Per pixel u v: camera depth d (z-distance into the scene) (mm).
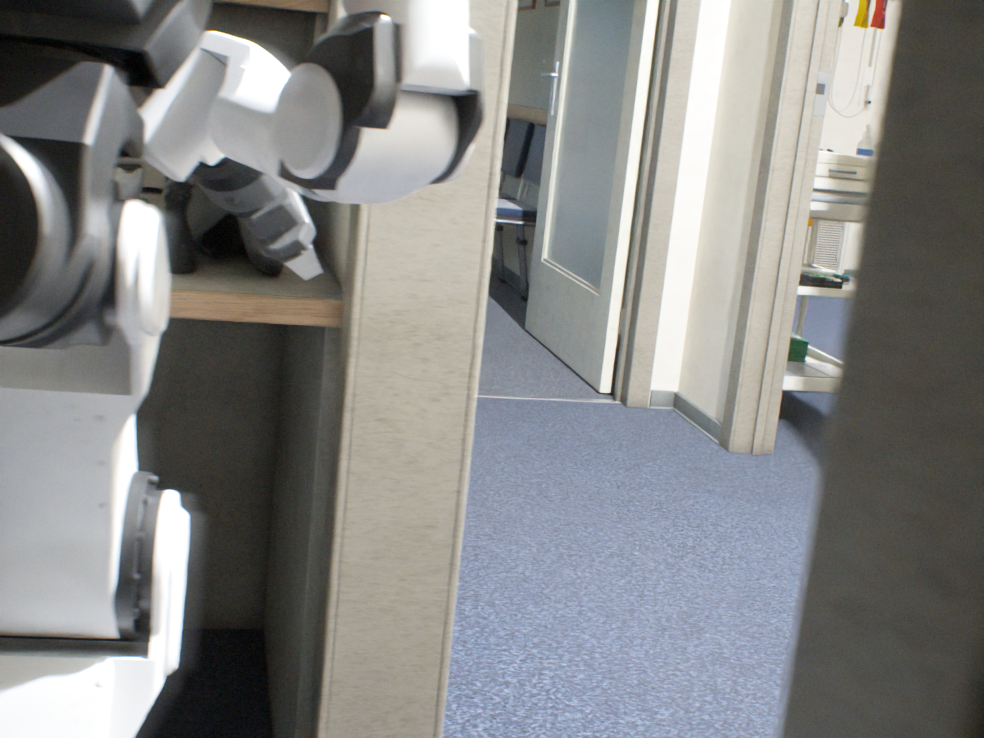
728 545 2971
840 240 7875
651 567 2778
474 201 1317
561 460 3512
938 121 271
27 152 680
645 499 3247
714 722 2108
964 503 254
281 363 2175
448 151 914
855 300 301
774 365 3729
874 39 7941
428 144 899
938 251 268
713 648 2396
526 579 2635
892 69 290
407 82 847
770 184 3610
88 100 714
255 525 2229
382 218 1300
